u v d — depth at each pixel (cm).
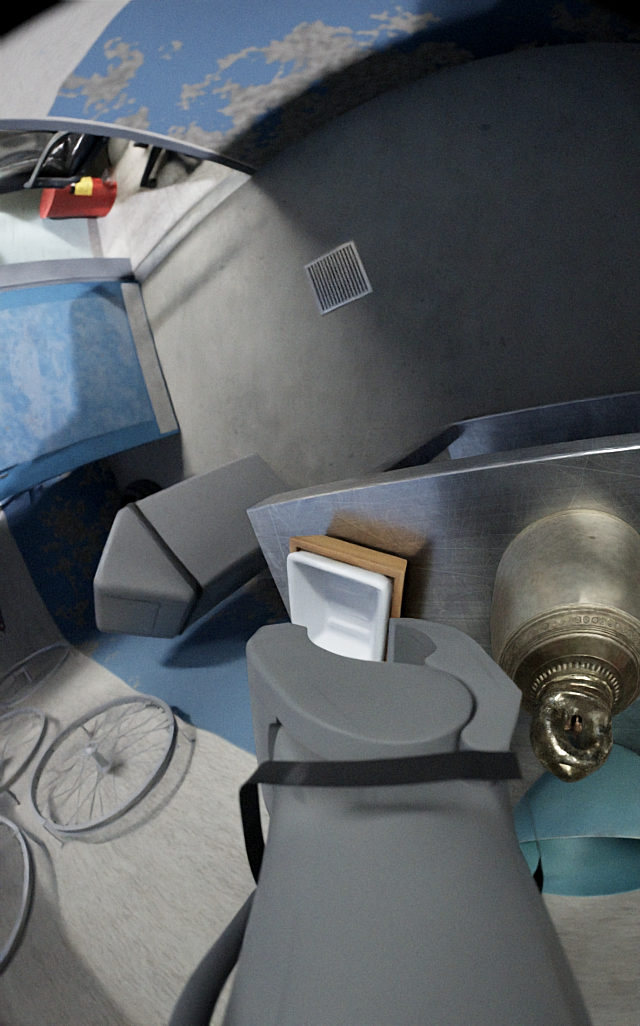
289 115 62.1
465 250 77.0
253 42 27.7
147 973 22.6
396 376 105.4
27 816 55.9
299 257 101.0
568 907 24.0
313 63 39.7
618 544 16.0
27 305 95.7
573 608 14.4
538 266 69.5
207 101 46.5
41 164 52.6
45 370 108.4
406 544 27.9
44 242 114.2
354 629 31.3
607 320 66.5
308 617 31.7
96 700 110.2
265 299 114.7
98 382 129.5
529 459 20.6
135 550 94.1
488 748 6.5
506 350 85.3
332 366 114.6
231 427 149.6
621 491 17.9
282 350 121.1
